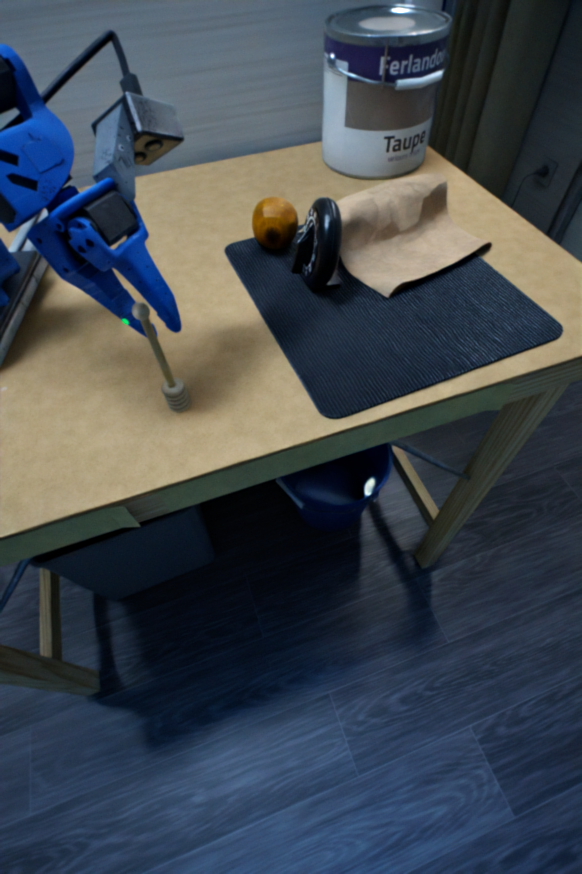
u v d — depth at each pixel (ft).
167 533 2.756
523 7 4.165
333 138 1.959
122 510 1.098
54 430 1.218
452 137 5.550
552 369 1.316
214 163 2.178
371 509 3.737
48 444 1.190
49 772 2.751
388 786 2.650
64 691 2.688
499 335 1.357
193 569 3.460
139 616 3.291
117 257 0.852
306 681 2.998
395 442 1.533
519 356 1.318
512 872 2.407
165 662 3.100
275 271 1.599
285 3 1.853
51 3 1.626
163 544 2.864
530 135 5.214
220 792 2.663
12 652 2.165
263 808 2.612
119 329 1.460
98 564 2.725
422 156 2.030
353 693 2.946
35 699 2.992
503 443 1.954
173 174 2.123
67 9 1.653
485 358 1.301
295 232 1.612
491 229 1.733
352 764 2.720
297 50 1.998
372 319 1.423
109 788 2.693
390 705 2.897
